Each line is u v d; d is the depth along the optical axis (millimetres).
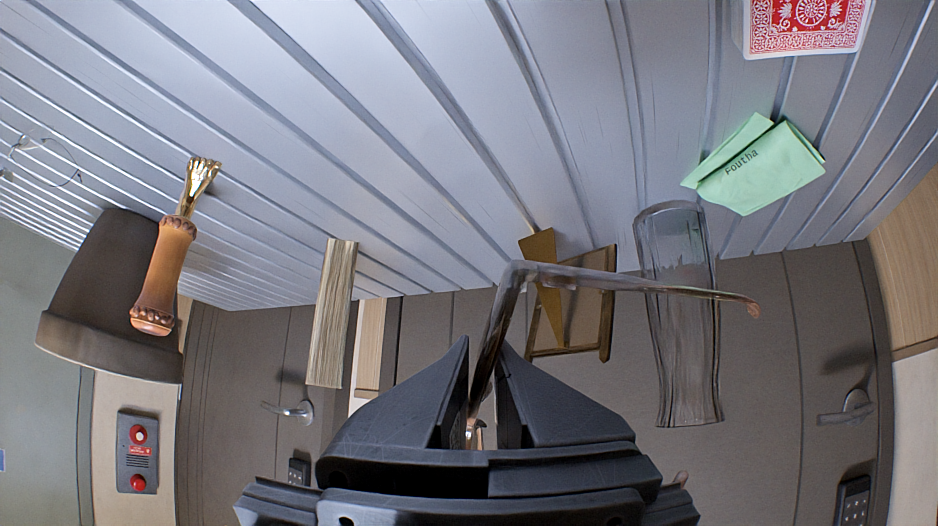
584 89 192
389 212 355
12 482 382
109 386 935
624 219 338
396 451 57
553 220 353
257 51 164
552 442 59
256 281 616
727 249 379
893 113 110
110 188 289
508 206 333
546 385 85
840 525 228
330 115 224
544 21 150
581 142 239
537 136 238
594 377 558
